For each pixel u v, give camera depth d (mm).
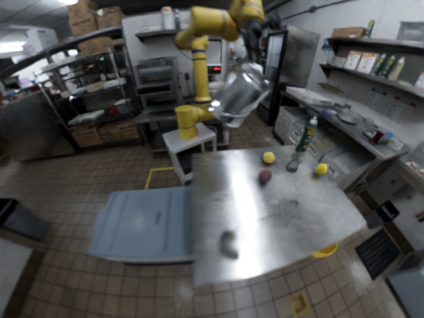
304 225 410
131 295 664
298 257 329
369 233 972
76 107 1712
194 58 867
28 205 1009
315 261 876
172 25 1231
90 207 1194
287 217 440
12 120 1069
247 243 375
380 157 710
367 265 738
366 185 1200
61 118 1511
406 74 674
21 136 1289
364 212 1175
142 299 658
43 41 918
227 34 440
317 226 402
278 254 343
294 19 1961
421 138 653
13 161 1645
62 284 567
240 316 621
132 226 637
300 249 347
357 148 1089
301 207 469
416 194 697
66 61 1014
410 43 469
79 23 986
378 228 989
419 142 674
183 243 596
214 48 1593
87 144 1815
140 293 688
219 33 425
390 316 381
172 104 1630
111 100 1841
